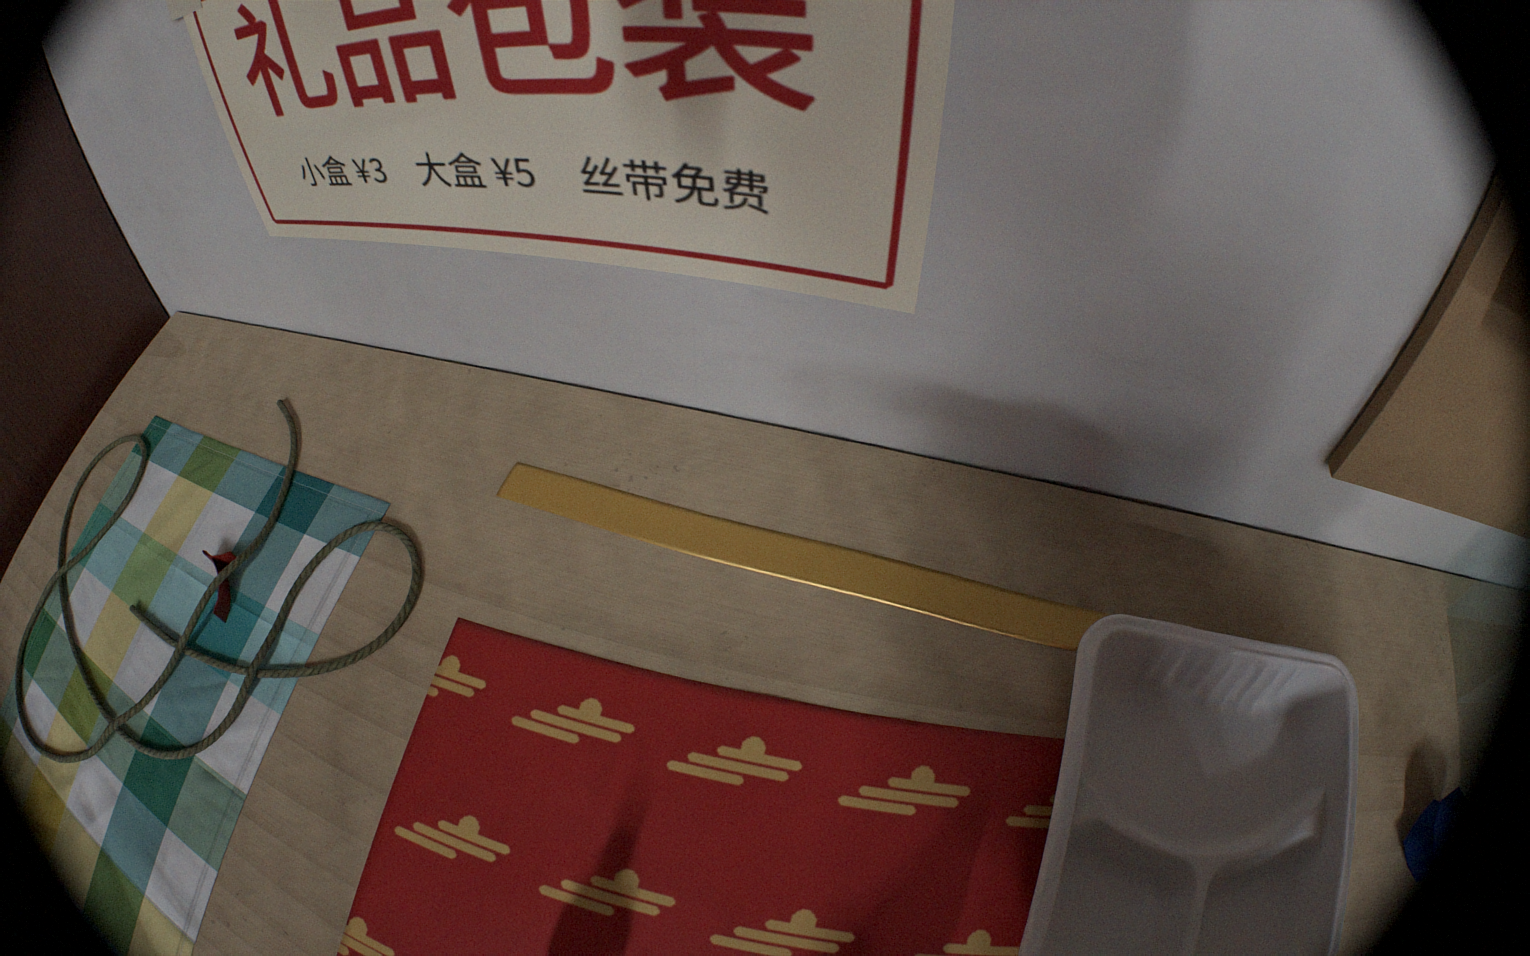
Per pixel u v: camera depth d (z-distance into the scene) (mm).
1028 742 299
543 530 381
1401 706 270
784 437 413
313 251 418
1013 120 242
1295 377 276
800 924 256
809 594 354
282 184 368
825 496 388
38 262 375
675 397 432
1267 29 169
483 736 311
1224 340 279
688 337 389
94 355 467
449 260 392
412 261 401
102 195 433
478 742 309
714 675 330
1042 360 328
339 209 374
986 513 377
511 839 280
